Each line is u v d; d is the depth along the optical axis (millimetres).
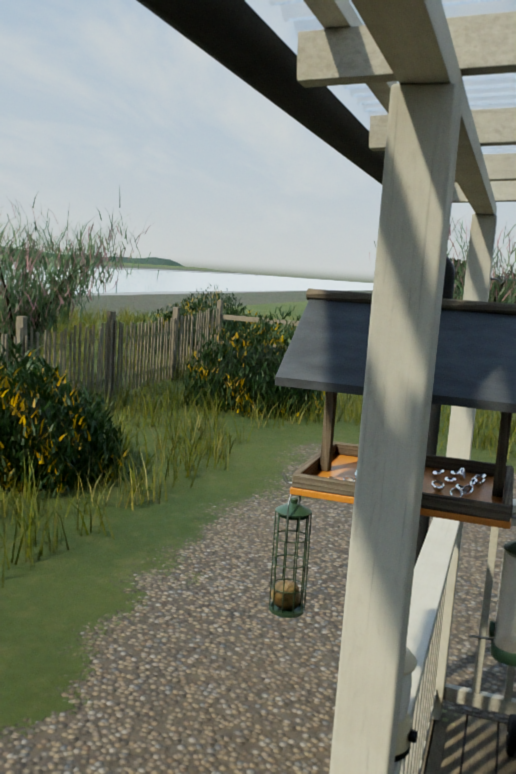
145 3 910
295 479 1299
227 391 9568
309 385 1235
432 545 2430
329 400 1408
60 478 5898
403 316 1071
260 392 9489
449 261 3031
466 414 2962
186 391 10051
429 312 1059
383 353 1086
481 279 2885
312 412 9476
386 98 1629
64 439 5699
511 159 2267
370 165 2115
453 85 1015
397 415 1090
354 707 1164
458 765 2865
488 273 2874
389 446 1099
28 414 5880
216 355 9630
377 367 1091
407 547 1109
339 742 1179
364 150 1940
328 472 1420
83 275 8553
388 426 1096
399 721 1334
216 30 1017
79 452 5910
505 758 2928
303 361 1271
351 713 1167
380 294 1077
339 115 1612
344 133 1722
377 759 1163
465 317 1305
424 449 1134
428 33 822
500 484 1330
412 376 1077
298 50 1204
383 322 1081
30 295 8367
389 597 1126
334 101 1544
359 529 1128
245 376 9610
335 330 1322
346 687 1165
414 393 1079
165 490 5807
